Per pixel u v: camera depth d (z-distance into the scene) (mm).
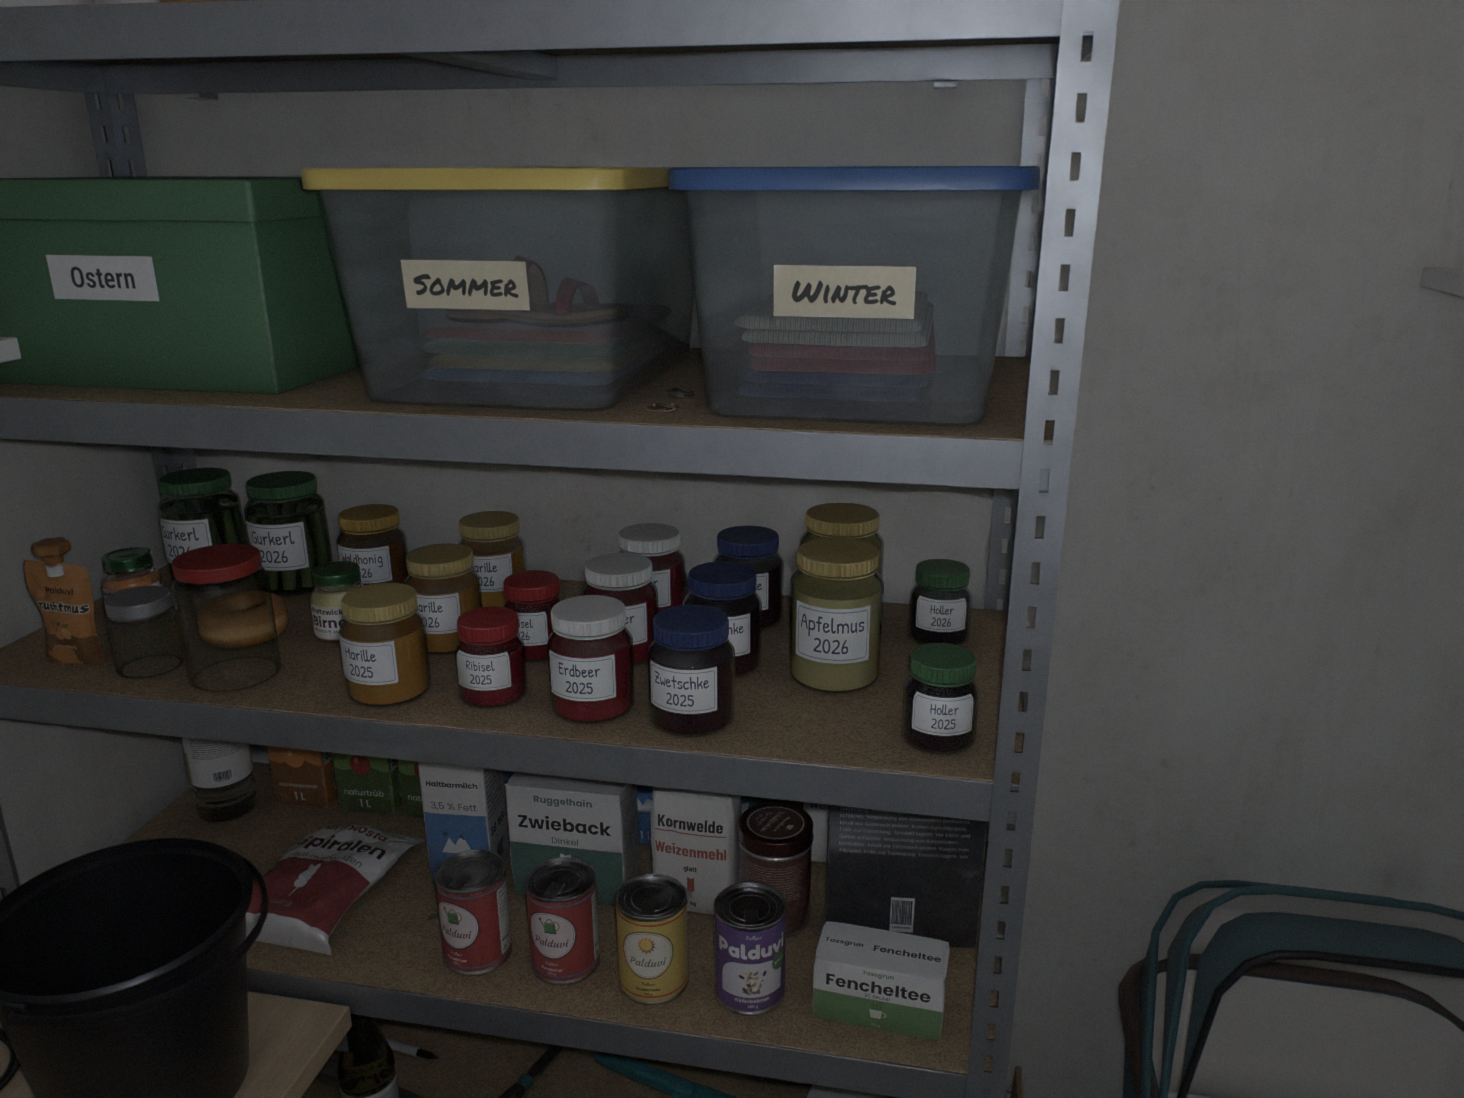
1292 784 1335
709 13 787
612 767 1014
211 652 1200
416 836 1427
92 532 1371
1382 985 1310
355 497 1461
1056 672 1348
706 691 999
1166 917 1259
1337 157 1109
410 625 1089
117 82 1308
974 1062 1040
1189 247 1163
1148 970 1245
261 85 1275
